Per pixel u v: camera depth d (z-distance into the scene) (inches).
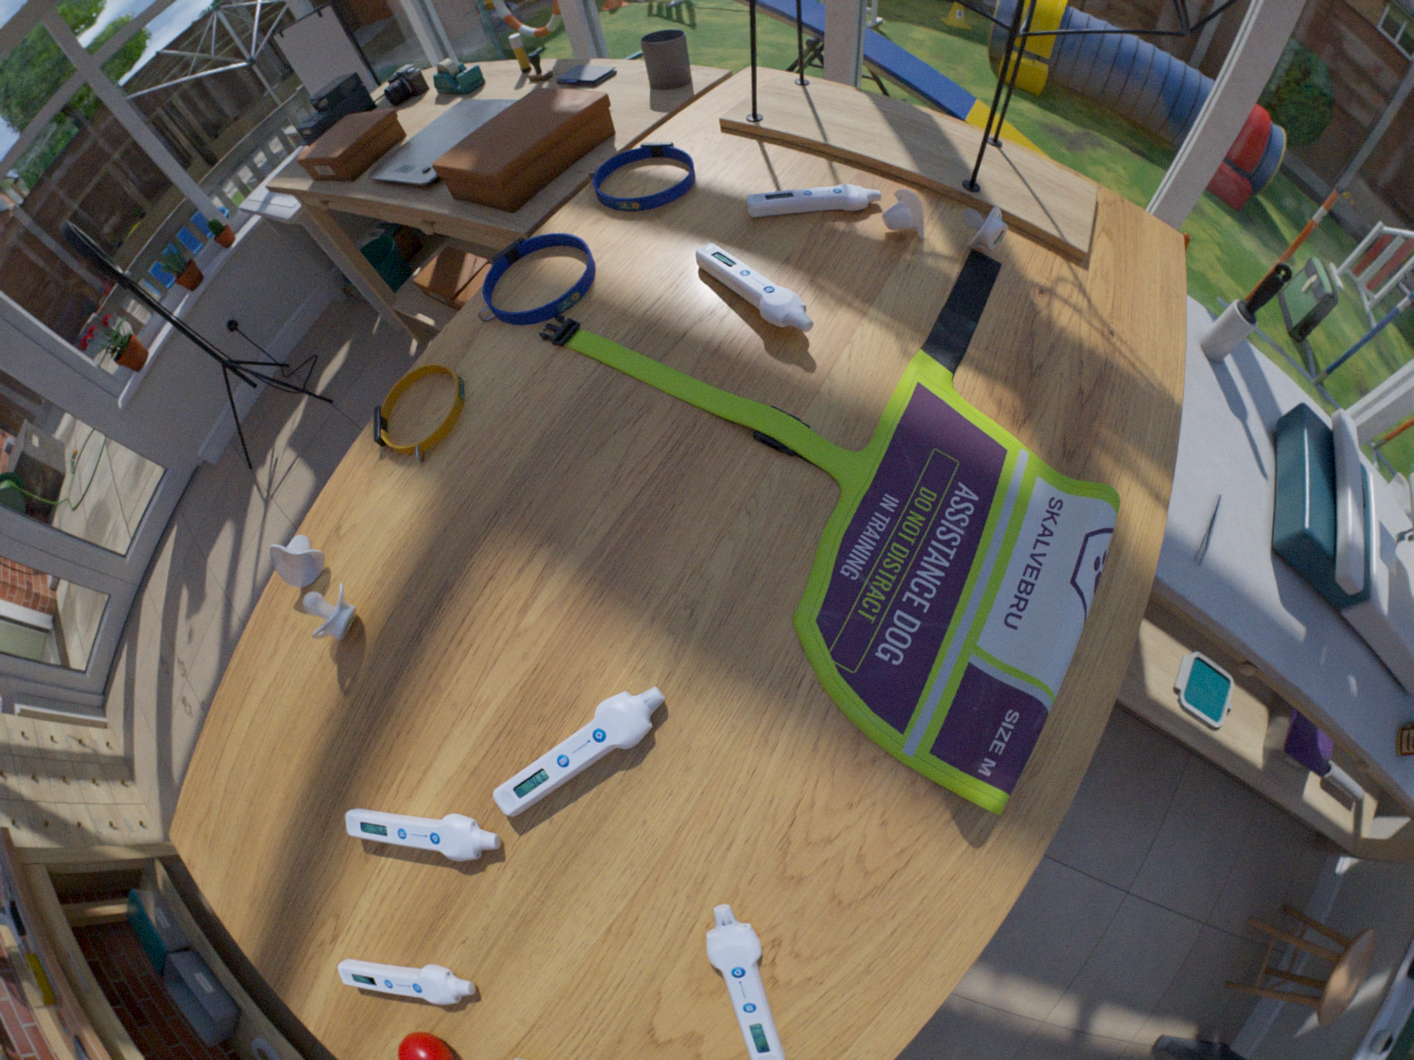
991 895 12.35
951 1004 35.66
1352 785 24.49
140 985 24.66
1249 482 18.88
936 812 13.54
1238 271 60.27
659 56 25.78
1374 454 45.02
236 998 31.86
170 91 87.32
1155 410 16.73
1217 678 34.87
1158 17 69.80
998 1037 32.98
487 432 19.28
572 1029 12.03
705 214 22.00
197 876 14.08
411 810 14.97
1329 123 45.16
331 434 65.39
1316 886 27.43
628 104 28.15
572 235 21.42
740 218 21.69
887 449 17.22
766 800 14.28
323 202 35.12
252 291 60.88
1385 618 12.08
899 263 20.01
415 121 32.83
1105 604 14.77
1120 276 19.08
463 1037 11.88
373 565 18.05
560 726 15.56
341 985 12.53
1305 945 18.91
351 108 34.36
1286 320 55.07
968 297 19.06
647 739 15.20
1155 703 35.61
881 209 21.24
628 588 16.76
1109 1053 28.39
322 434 65.71
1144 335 17.90
